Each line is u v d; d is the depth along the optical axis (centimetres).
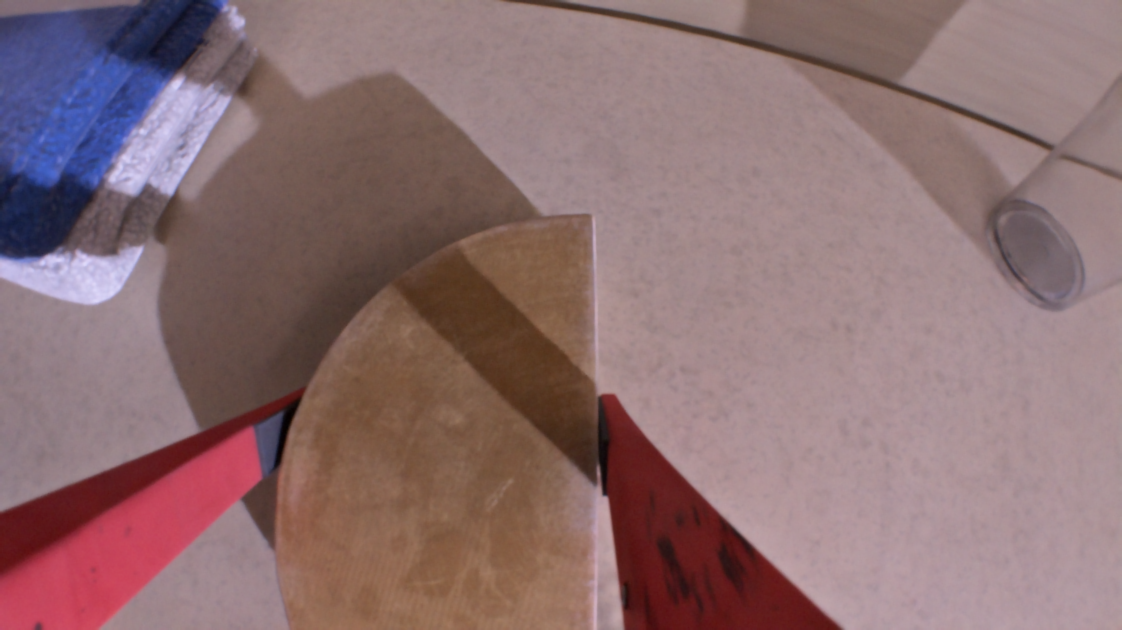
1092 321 14.7
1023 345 14.3
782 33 19.6
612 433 9.7
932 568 11.7
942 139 17.8
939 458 12.9
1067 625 10.7
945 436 13.2
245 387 13.7
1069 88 16.3
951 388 13.7
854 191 16.5
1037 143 19.3
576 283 11.8
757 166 16.8
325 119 17.6
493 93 18.0
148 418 13.3
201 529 7.9
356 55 19.0
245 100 18.2
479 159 16.8
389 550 9.5
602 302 14.8
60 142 11.0
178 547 7.2
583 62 18.7
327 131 17.4
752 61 19.0
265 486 12.6
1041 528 11.9
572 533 9.6
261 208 16.1
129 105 13.4
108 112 13.1
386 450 10.3
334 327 14.4
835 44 19.2
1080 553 11.5
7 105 10.9
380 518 9.7
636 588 5.3
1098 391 13.6
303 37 19.6
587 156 16.8
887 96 18.6
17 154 10.1
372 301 11.9
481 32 19.4
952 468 12.8
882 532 12.2
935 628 11.1
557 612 9.0
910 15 16.7
